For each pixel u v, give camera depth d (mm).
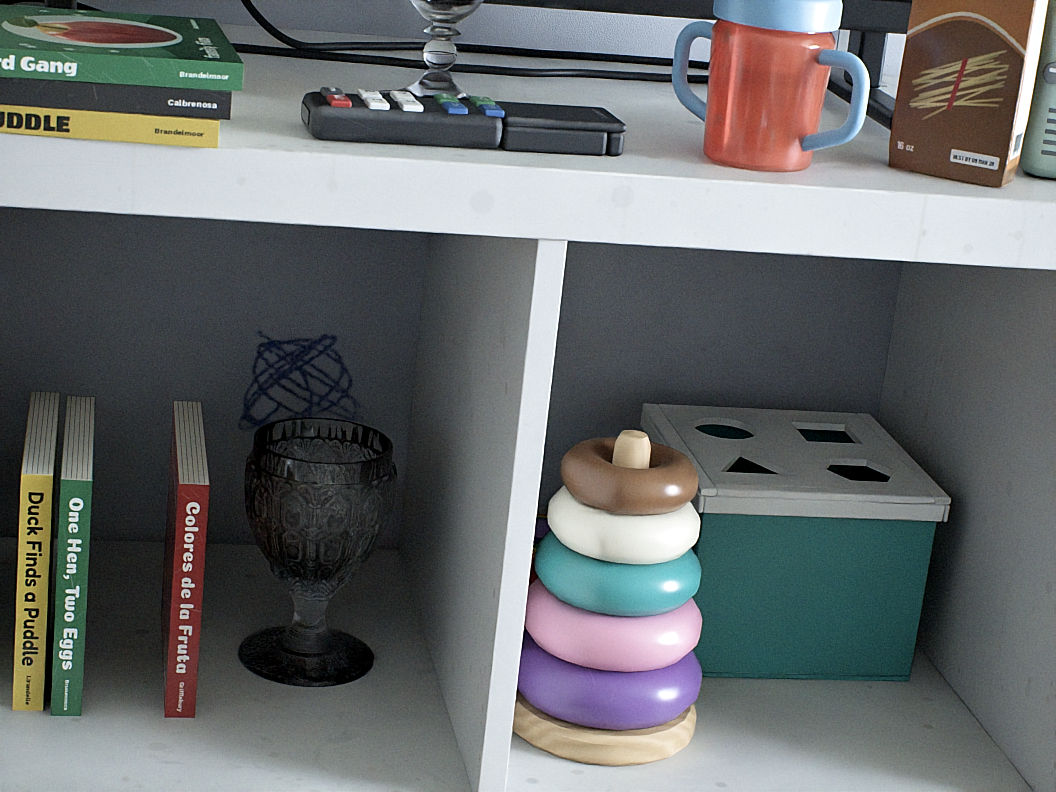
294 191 1129
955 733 1425
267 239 1548
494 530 1248
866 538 1453
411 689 1402
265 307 1563
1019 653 1389
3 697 1332
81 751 1278
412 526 1559
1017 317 1415
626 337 1618
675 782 1320
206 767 1276
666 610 1320
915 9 1219
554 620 1321
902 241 1196
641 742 1327
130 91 1097
